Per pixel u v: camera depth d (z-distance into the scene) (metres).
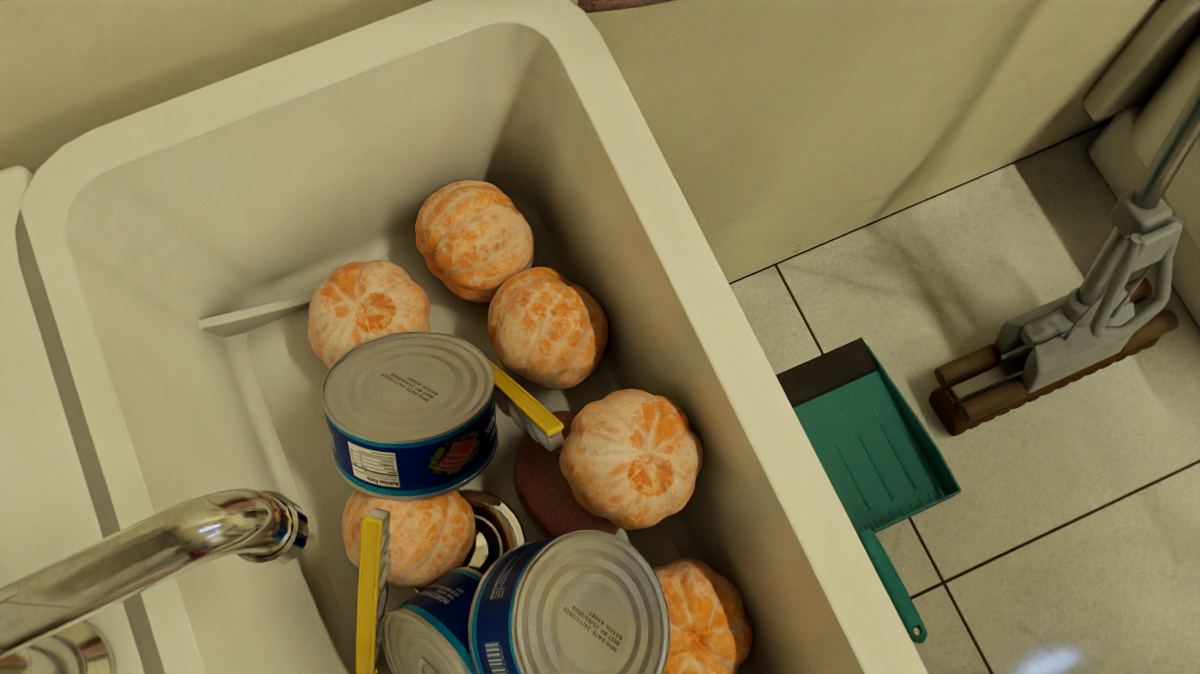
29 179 0.536
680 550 0.606
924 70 1.031
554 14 0.559
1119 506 1.302
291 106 0.550
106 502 0.485
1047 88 1.227
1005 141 1.340
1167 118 1.212
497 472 0.620
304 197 0.606
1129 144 1.341
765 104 0.949
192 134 0.539
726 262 1.304
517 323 0.579
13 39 0.523
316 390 0.635
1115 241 1.076
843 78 0.969
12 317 0.511
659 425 0.523
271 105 0.545
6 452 0.492
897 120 1.119
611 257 0.577
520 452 0.580
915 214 1.415
